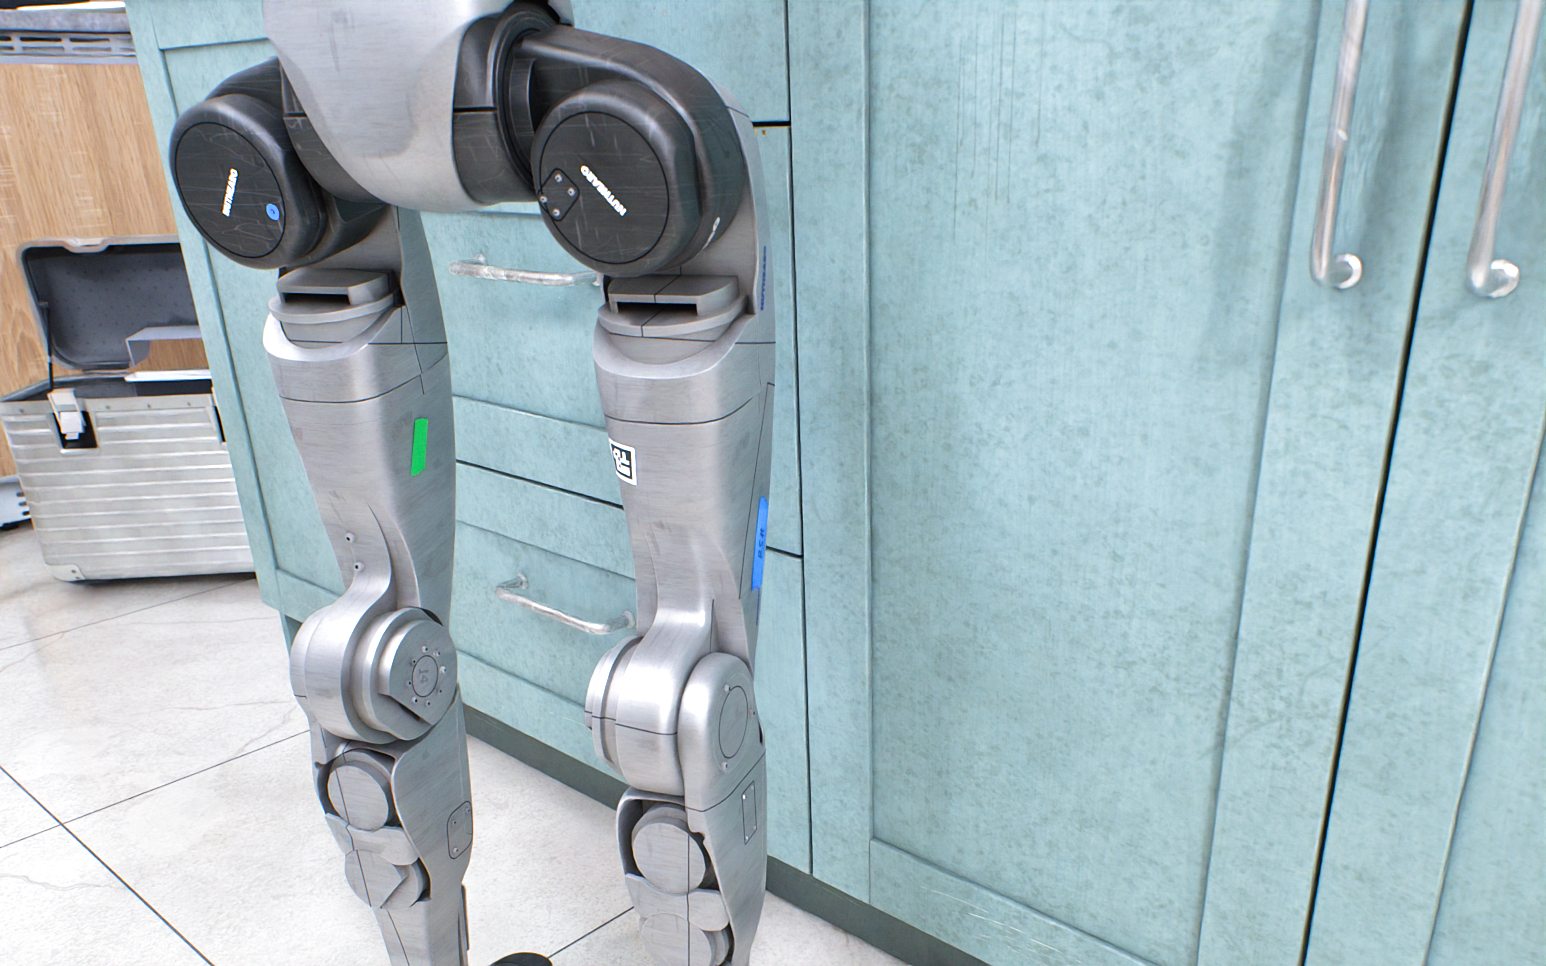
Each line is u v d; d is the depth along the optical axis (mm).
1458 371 586
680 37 848
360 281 751
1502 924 662
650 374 676
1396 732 661
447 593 860
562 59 608
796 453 899
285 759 1489
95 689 1691
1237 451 677
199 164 686
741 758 772
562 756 1392
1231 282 651
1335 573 656
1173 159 651
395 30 593
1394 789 672
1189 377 683
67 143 2207
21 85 2138
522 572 1215
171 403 1897
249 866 1279
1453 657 629
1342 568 652
